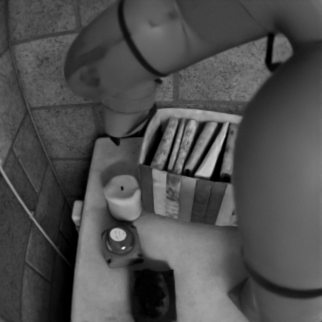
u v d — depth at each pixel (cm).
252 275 15.6
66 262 102.7
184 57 21.6
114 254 48.0
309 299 12.9
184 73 67.7
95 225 56.3
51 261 87.0
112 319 43.4
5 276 53.6
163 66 21.2
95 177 64.5
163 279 45.2
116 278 48.9
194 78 68.8
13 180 65.1
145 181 49.6
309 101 9.4
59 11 52.5
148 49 19.4
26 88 68.5
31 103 72.6
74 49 24.8
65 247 103.6
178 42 19.9
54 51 60.9
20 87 67.5
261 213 11.8
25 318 57.1
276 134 10.0
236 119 56.1
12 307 51.8
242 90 71.5
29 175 75.2
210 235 55.0
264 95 11.2
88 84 25.9
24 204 69.1
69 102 73.3
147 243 53.9
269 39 17.3
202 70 67.0
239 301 45.0
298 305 13.7
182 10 18.9
